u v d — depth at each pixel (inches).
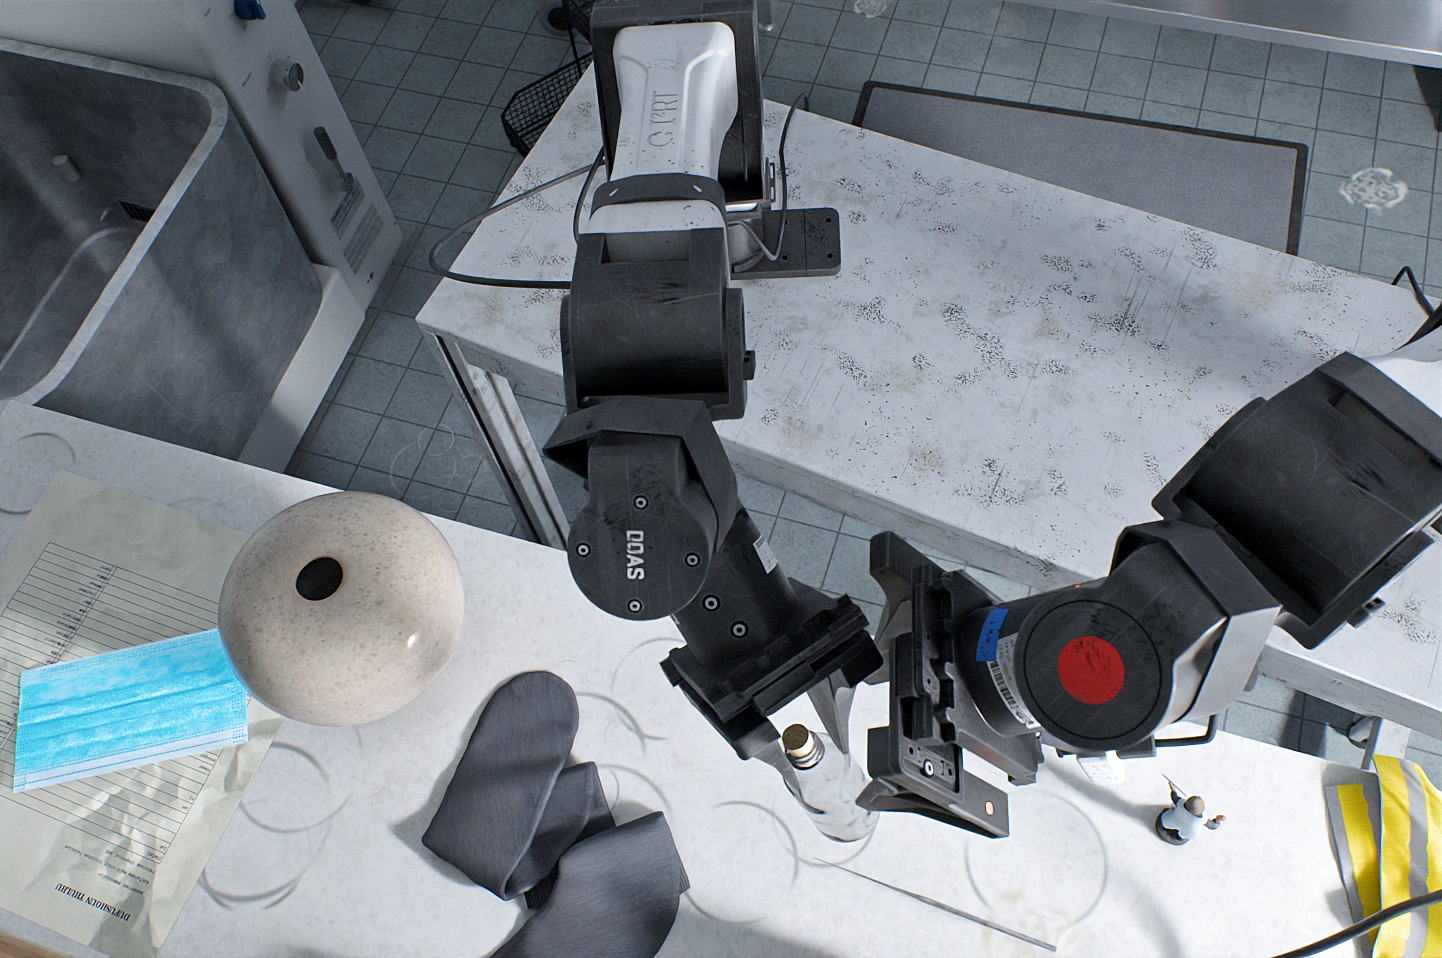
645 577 19.42
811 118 47.04
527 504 56.25
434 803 34.68
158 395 65.39
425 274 88.40
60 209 79.52
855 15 96.23
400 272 88.69
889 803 23.67
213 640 37.49
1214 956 31.12
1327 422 17.86
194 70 66.72
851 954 31.91
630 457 19.03
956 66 92.89
